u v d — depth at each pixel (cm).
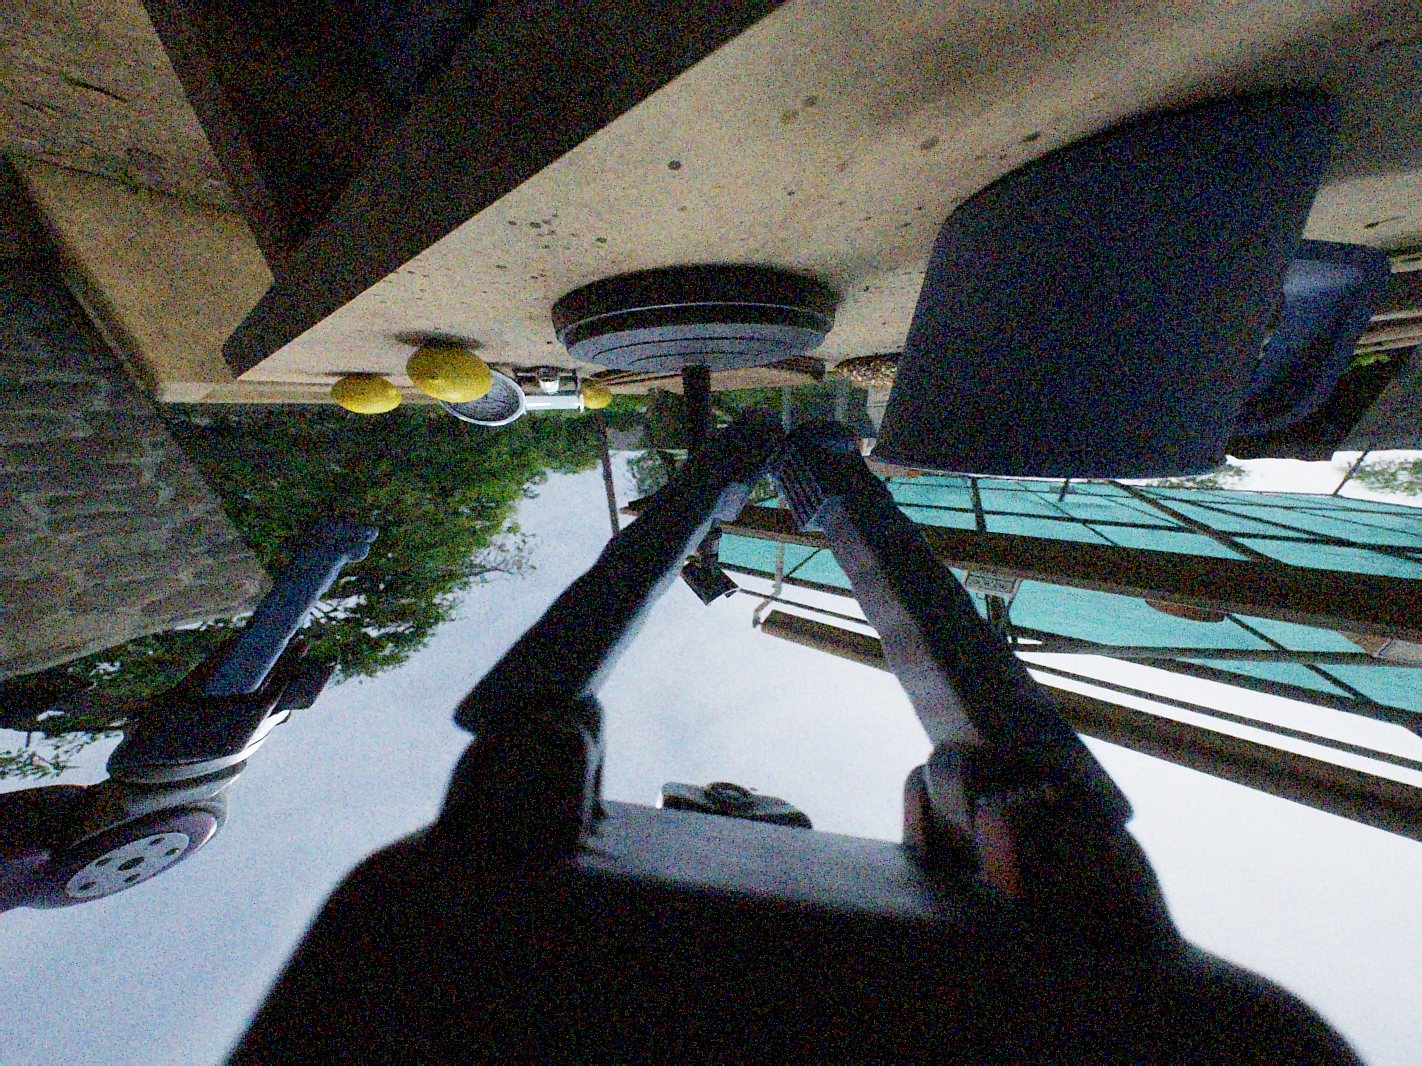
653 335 17.4
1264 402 13.0
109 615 165.6
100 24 60.8
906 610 7.8
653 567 7.7
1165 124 7.8
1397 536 381.3
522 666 6.0
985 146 8.7
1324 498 643.6
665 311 16.1
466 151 10.2
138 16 59.9
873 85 7.0
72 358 147.0
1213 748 115.7
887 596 8.3
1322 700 132.4
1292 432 37.3
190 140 85.3
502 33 8.3
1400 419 766.7
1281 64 6.8
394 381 48.1
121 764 18.8
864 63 6.6
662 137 8.2
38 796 20.5
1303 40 6.4
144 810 20.6
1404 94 7.6
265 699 21.8
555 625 6.6
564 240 12.5
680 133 8.1
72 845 19.4
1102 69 6.8
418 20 28.3
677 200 10.4
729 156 8.8
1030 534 375.0
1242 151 7.6
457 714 5.5
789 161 9.0
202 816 22.5
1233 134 7.6
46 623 154.0
